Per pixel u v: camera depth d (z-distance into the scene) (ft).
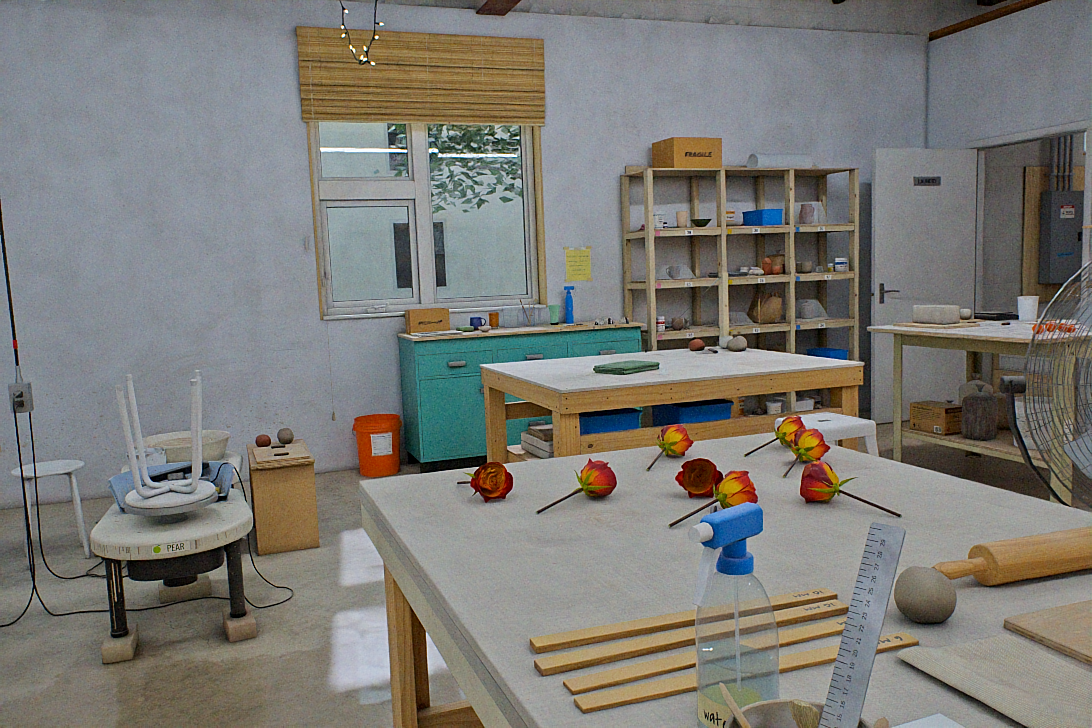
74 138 17.435
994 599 4.211
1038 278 26.164
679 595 4.412
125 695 9.393
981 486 6.231
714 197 22.350
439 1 19.767
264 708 8.970
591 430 12.726
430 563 5.052
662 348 22.255
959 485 6.281
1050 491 7.320
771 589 4.444
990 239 25.495
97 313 17.859
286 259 18.988
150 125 17.864
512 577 4.766
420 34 19.285
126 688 9.554
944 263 22.819
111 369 18.041
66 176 17.449
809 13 23.001
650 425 16.000
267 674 9.736
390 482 7.064
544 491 6.577
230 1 18.149
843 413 13.827
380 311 20.066
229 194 18.483
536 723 3.239
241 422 18.991
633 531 5.500
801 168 21.450
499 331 19.232
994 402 16.368
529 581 4.695
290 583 12.604
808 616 4.032
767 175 22.637
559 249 21.073
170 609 11.803
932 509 5.720
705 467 6.238
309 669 9.813
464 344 18.797
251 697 9.218
